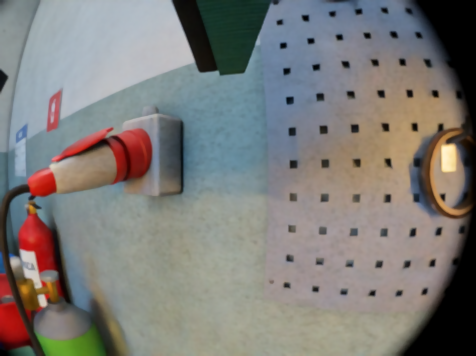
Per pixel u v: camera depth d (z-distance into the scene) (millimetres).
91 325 474
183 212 386
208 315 360
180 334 399
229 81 335
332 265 238
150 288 442
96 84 567
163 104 411
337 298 230
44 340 365
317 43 243
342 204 236
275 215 283
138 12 476
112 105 508
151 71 438
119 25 521
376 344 196
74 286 695
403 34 174
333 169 242
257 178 313
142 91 446
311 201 257
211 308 356
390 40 186
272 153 285
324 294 241
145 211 440
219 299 347
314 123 254
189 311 384
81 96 620
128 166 321
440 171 162
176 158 372
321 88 246
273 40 277
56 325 402
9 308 619
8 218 1574
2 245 185
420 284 166
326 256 244
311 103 255
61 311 441
